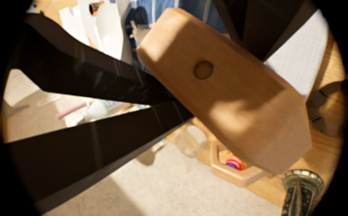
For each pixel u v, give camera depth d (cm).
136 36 22.0
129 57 25.1
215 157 24.6
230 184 35.7
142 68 34.3
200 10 19.9
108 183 36.9
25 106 68.2
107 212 31.0
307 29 13.2
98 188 35.7
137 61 34.4
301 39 14.0
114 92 5.1
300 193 18.8
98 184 36.6
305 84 15.5
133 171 39.8
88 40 55.3
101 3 32.7
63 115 50.2
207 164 39.9
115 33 32.2
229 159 23.8
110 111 47.7
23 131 53.7
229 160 23.6
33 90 86.2
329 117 17.3
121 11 23.8
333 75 15.2
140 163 41.9
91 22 41.2
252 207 30.6
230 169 22.1
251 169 21.3
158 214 30.7
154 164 41.5
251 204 31.2
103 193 34.7
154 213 30.9
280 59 16.3
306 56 14.4
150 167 40.7
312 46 13.6
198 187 35.6
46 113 64.1
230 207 31.2
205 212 30.7
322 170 20.3
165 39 5.1
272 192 29.2
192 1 20.0
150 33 5.6
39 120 59.8
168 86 5.1
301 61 14.9
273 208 29.8
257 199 32.0
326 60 15.2
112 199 33.5
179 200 33.2
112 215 30.5
